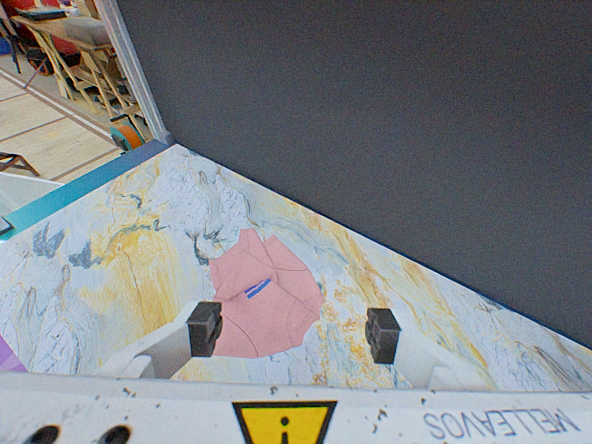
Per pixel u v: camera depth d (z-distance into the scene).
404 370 0.095
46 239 0.615
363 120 0.478
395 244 0.652
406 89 0.403
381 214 0.610
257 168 0.765
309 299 0.553
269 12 0.441
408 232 0.600
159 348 0.086
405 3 0.335
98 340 0.474
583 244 0.406
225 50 0.546
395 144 0.474
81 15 2.145
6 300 0.511
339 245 0.658
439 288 0.592
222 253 0.620
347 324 0.524
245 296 0.531
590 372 0.488
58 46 3.231
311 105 0.519
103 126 2.354
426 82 0.382
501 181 0.414
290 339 0.496
